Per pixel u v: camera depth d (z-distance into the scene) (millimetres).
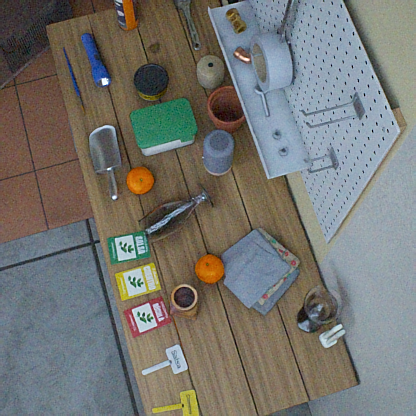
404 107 915
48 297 2443
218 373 1534
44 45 2762
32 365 2359
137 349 1549
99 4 2878
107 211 1662
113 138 1712
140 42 1829
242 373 1535
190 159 1713
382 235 1139
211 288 1601
